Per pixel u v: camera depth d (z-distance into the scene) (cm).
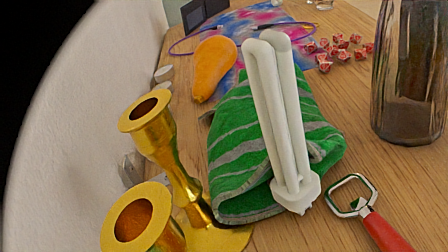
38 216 11.8
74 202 16.8
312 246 27.3
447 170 31.6
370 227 26.5
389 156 32.4
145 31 42.2
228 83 40.4
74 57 16.3
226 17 57.3
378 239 25.9
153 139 16.8
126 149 29.7
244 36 49.4
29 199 10.9
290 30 49.3
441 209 29.2
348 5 56.5
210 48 35.9
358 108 36.4
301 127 21.4
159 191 12.4
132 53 34.4
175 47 51.1
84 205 18.3
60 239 14.1
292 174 23.7
